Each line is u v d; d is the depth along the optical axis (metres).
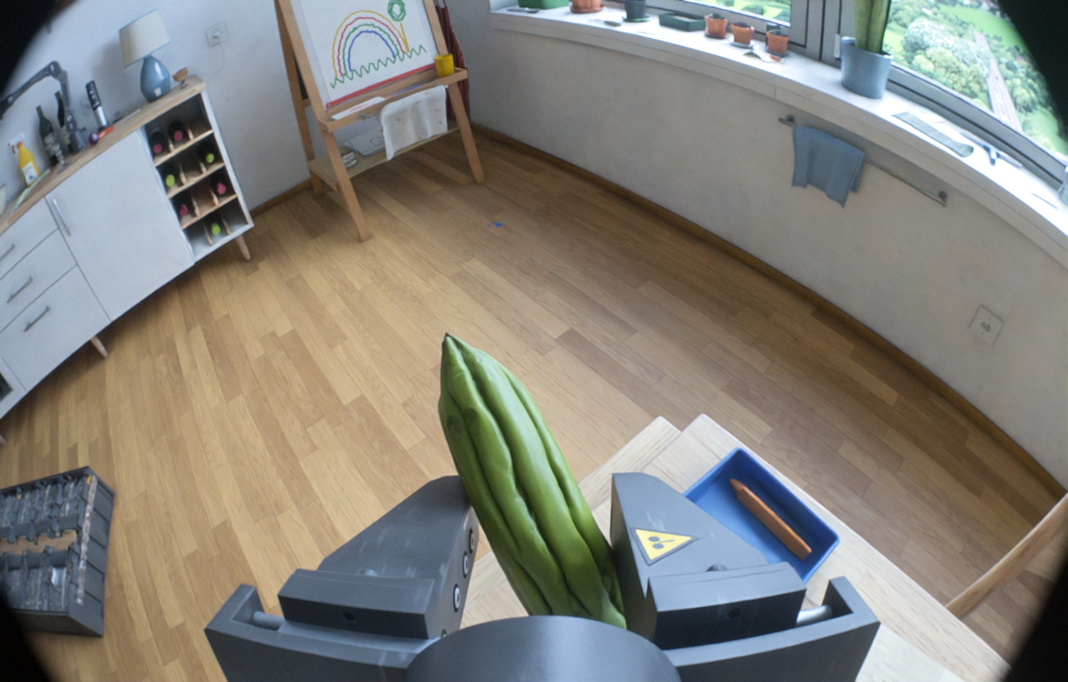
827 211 1.340
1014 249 0.843
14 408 1.590
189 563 1.110
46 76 1.092
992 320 0.979
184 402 1.518
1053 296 0.770
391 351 1.584
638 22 1.638
